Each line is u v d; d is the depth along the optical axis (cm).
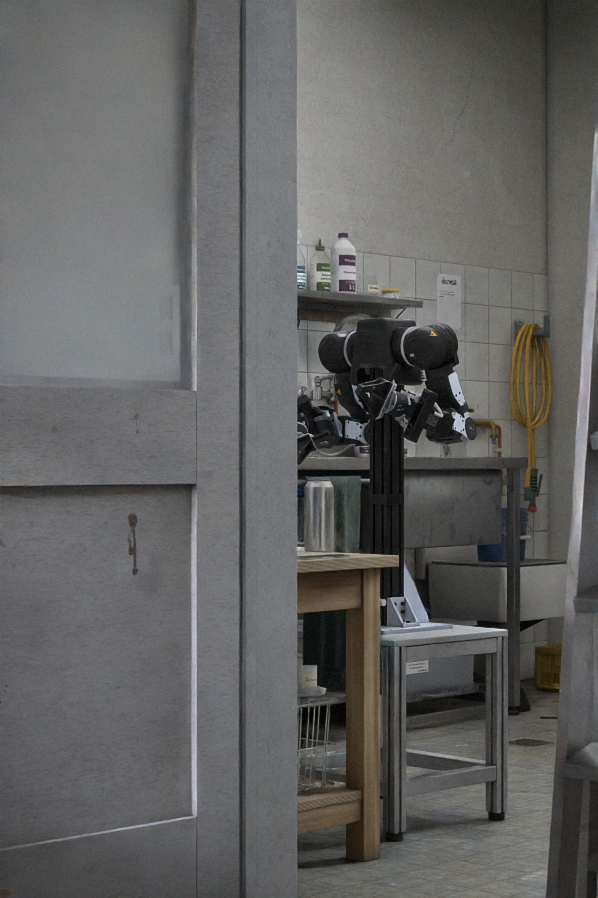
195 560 339.9
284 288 362.5
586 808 272.1
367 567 407.4
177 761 338.2
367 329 459.4
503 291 740.9
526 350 737.6
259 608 357.2
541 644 758.9
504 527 688.4
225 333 344.7
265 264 358.7
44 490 318.0
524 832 443.6
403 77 697.1
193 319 340.5
